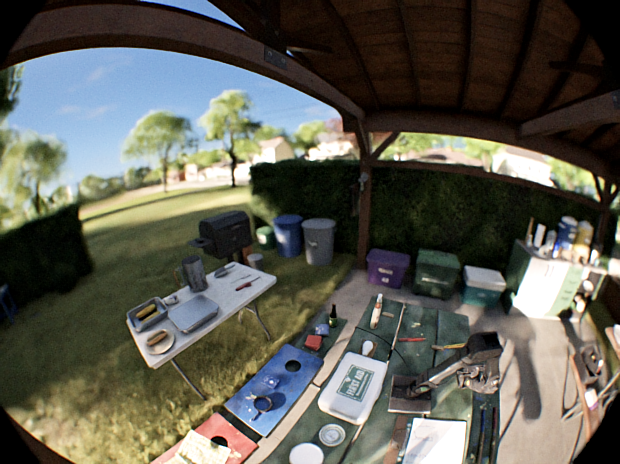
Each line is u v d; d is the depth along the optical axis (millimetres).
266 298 2573
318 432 517
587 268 651
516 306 1480
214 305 1232
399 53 1257
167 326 1068
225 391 1246
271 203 4289
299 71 1014
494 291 1746
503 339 1298
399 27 942
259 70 814
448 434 373
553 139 918
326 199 3580
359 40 1231
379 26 1000
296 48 969
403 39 1064
